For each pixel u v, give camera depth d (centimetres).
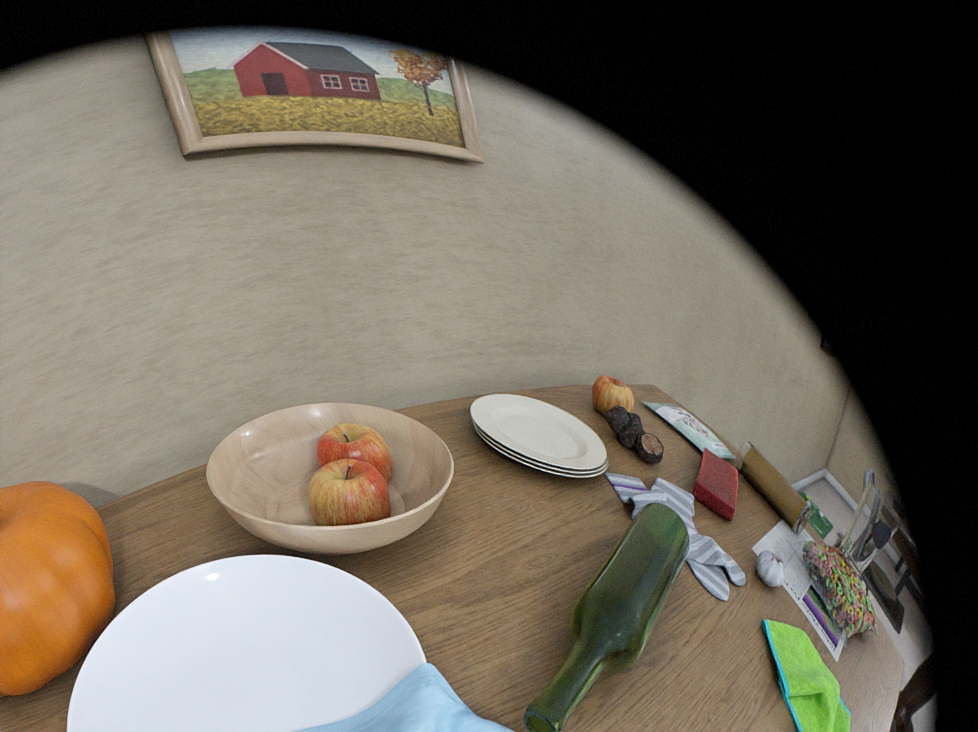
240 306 48.9
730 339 57.6
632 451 53.4
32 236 32.5
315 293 49.4
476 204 37.8
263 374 57.8
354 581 41.6
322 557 49.3
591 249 42.8
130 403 55.4
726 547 42.2
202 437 62.8
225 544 52.6
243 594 45.5
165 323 48.1
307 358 57.4
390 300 52.0
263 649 43.9
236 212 37.4
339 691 40.6
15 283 36.9
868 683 26.4
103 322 45.4
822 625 33.0
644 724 34.7
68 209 31.1
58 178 26.9
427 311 54.3
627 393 52.4
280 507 52.9
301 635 43.7
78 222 33.1
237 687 42.4
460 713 36.8
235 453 51.6
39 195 28.1
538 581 43.8
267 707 41.0
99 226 34.5
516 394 63.3
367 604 41.1
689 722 33.6
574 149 23.1
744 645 35.4
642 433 49.8
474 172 32.4
